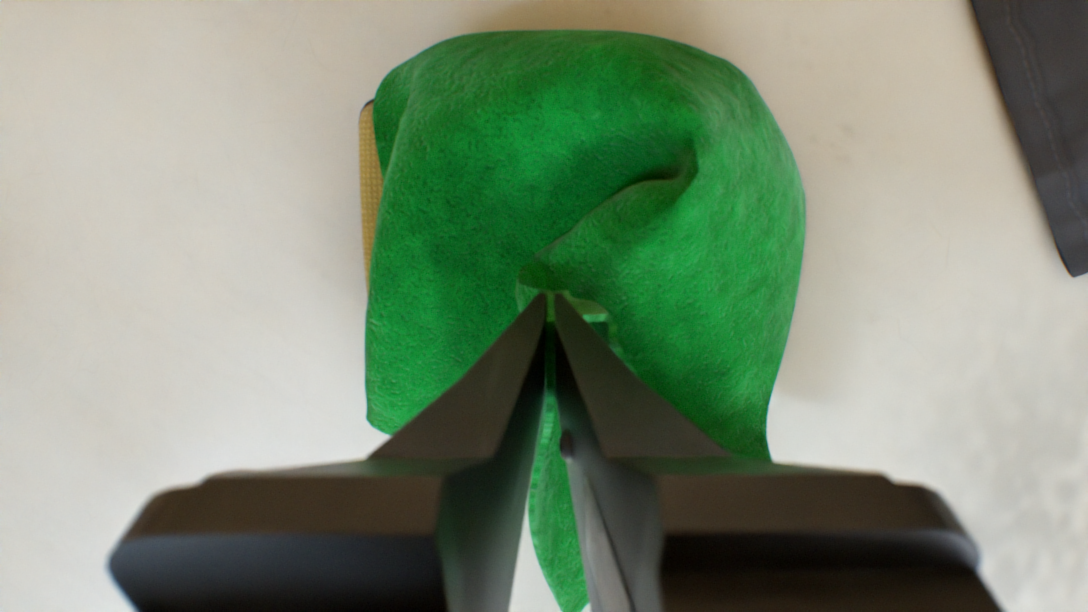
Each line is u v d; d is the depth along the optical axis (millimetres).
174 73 172
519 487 96
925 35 151
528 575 180
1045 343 157
